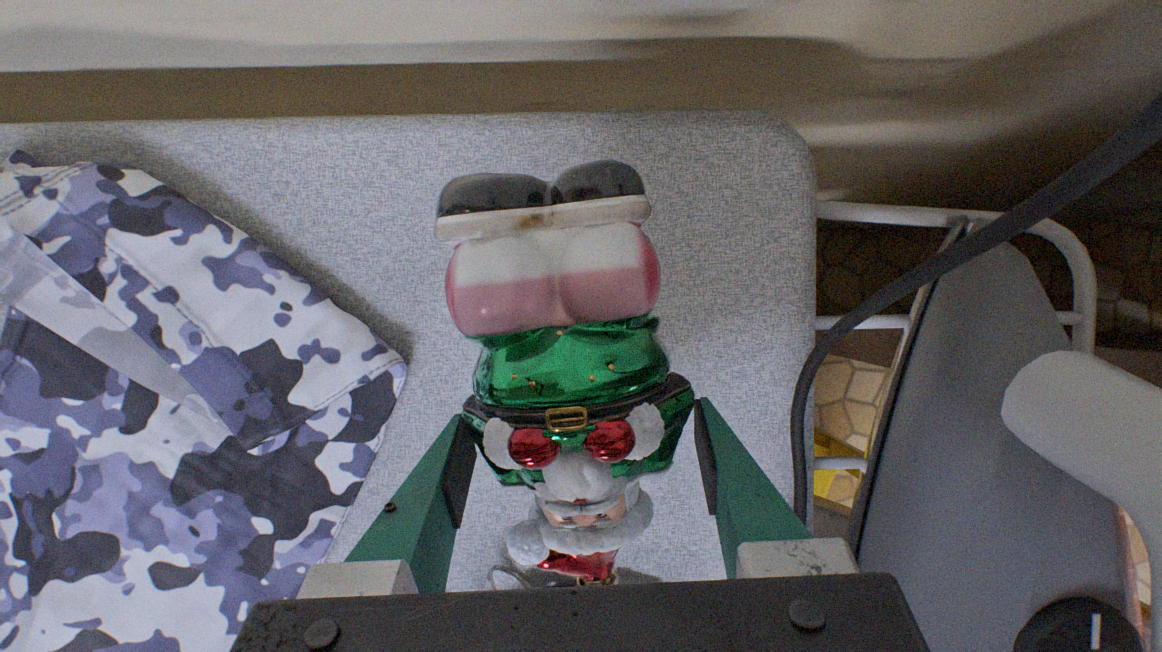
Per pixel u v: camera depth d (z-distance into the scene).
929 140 0.468
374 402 0.267
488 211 0.171
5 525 0.265
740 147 0.261
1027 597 0.218
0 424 0.252
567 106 0.367
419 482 0.174
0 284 0.238
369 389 0.266
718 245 0.264
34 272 0.239
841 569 0.129
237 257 0.251
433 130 0.261
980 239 0.144
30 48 0.267
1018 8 0.247
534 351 0.169
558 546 0.188
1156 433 0.175
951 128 0.434
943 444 0.247
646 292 0.172
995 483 0.227
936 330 0.265
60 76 0.301
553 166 0.261
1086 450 0.191
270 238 0.263
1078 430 0.194
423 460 0.183
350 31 0.258
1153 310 1.150
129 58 0.281
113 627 0.270
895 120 0.411
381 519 0.162
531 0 0.234
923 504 0.250
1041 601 0.217
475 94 0.342
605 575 0.203
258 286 0.253
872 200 0.785
